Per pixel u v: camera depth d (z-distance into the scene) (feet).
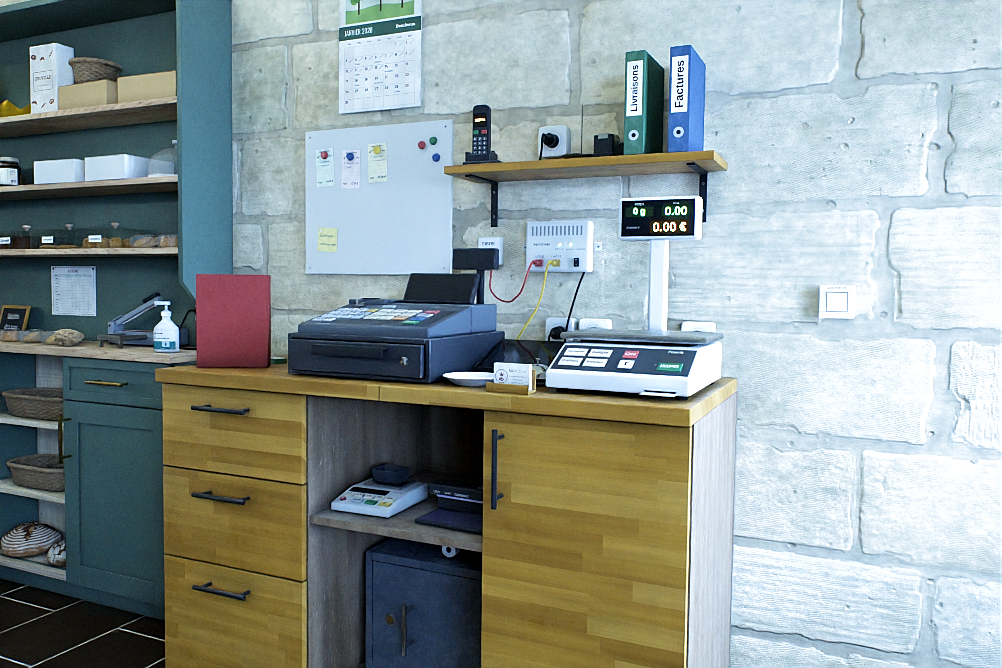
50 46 9.321
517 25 7.388
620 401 5.183
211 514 6.682
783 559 6.594
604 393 5.565
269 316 7.049
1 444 9.982
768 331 6.581
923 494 6.138
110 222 9.672
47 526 10.022
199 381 6.586
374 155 8.042
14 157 10.365
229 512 6.597
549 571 5.406
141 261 9.480
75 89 9.095
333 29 8.263
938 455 6.093
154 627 8.455
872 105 6.178
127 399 8.488
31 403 9.425
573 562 5.330
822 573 6.471
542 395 5.423
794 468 6.531
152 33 9.248
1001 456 5.927
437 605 6.518
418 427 7.856
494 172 6.887
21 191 9.400
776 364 6.558
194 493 6.567
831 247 6.345
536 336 7.442
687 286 6.831
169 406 6.832
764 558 6.656
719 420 5.890
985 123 5.865
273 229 8.692
